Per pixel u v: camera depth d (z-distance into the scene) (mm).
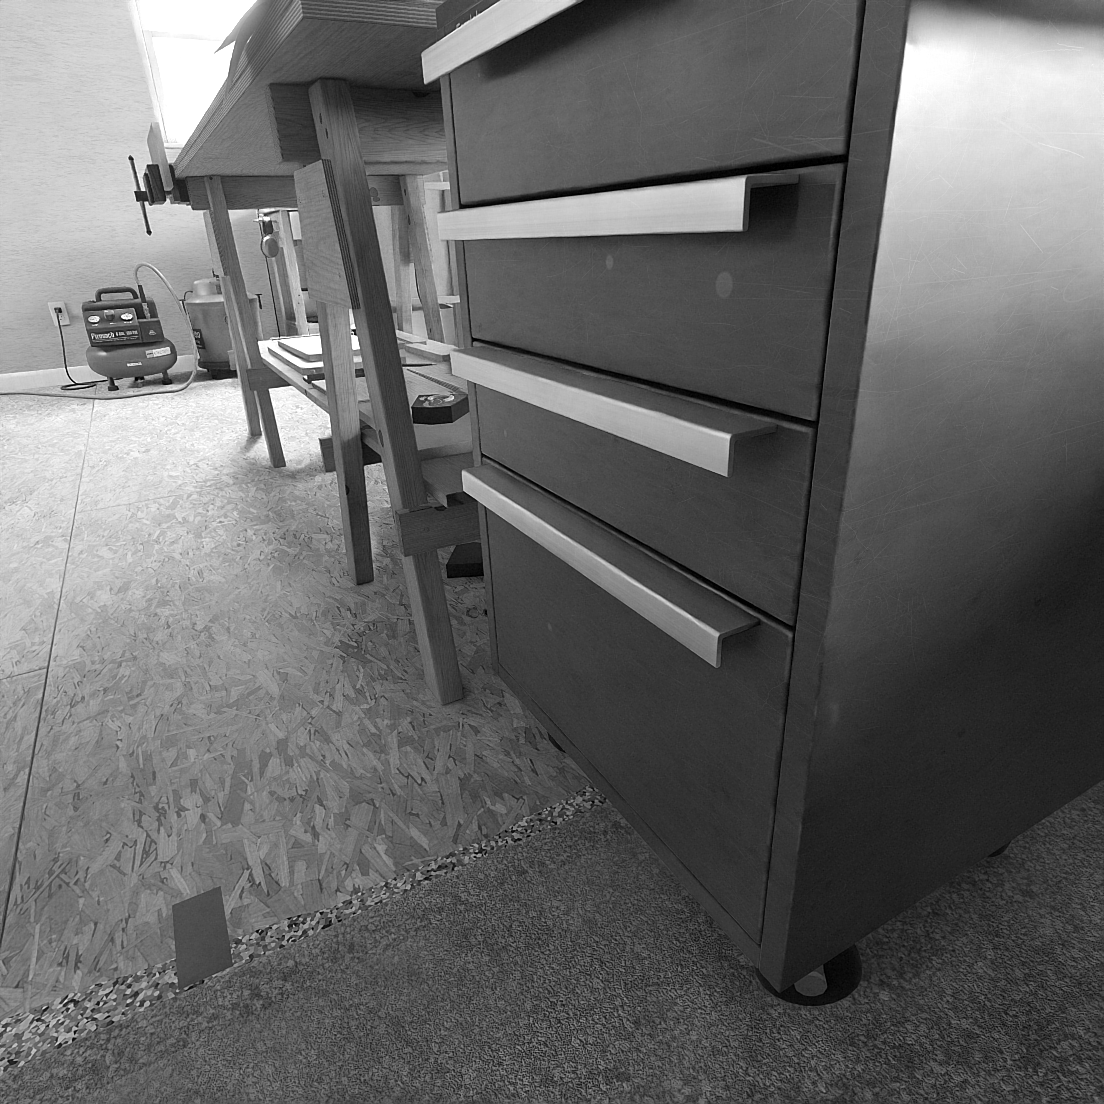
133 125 3596
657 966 680
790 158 350
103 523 1847
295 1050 623
